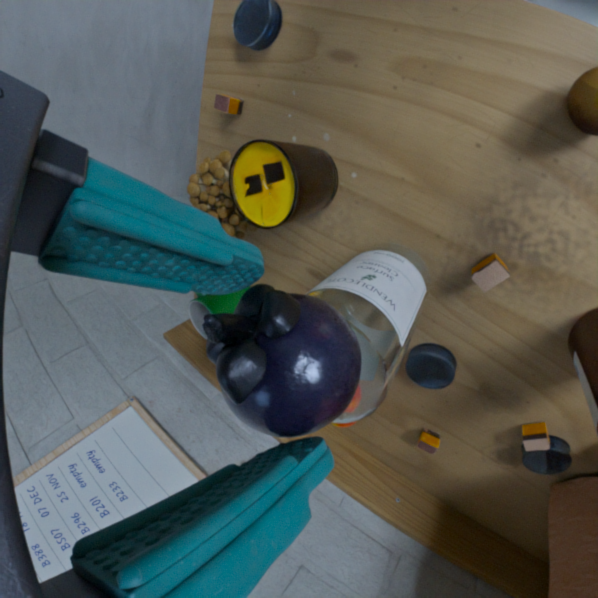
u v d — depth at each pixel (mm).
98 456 344
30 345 452
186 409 461
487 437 300
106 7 539
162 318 614
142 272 76
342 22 200
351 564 319
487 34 147
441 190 225
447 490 384
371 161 251
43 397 388
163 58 784
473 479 341
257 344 83
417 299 209
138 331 570
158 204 62
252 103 294
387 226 271
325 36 214
